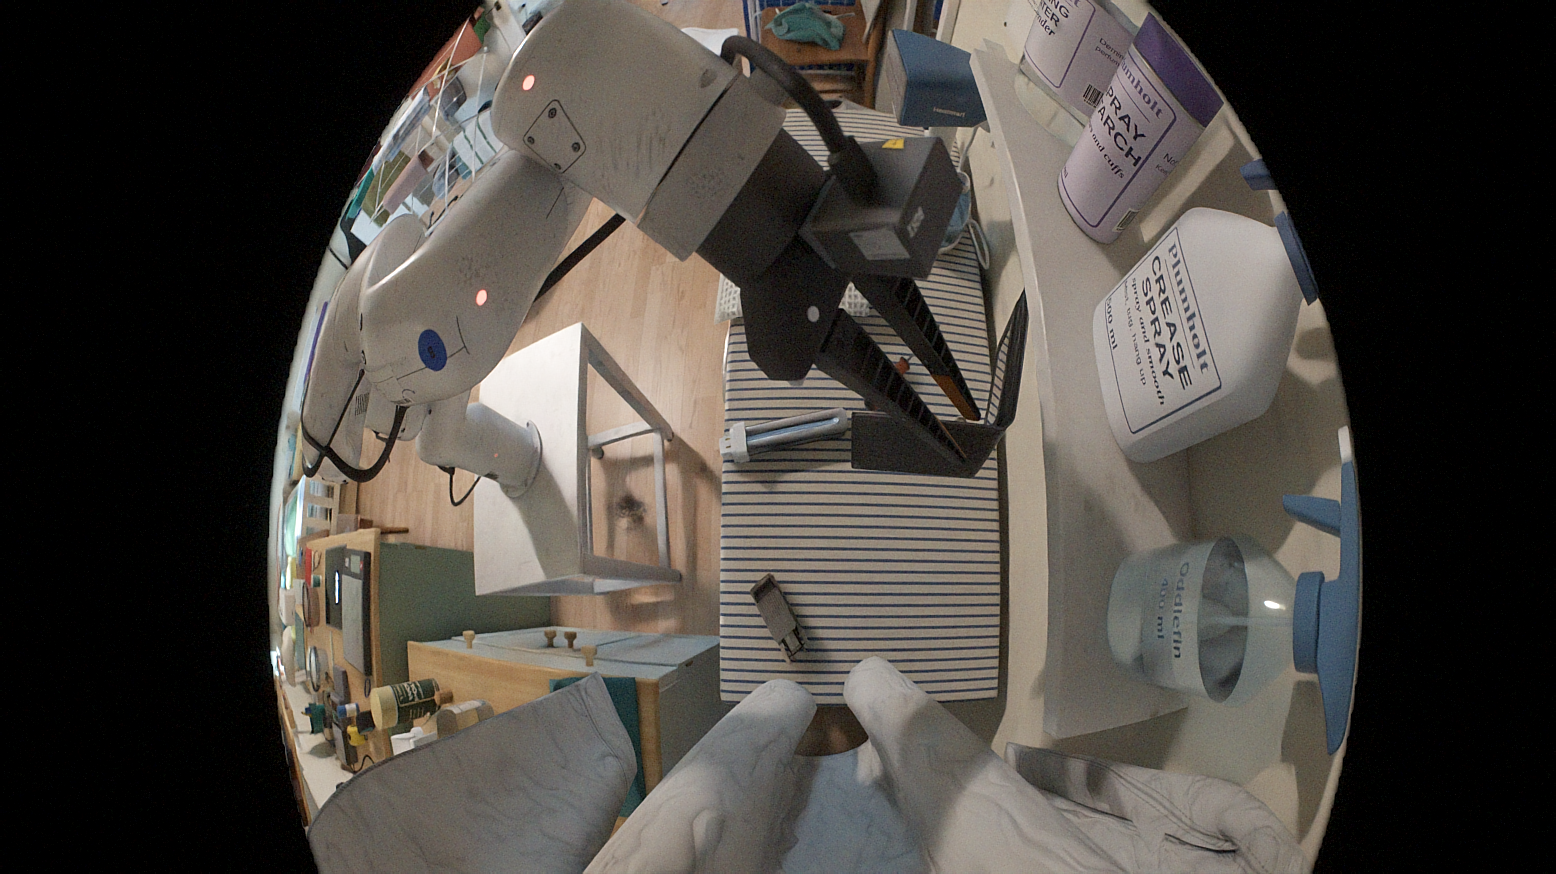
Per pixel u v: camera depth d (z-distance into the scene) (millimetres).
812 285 187
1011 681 594
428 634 776
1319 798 54
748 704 425
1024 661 553
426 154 625
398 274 94
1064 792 320
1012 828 175
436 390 142
